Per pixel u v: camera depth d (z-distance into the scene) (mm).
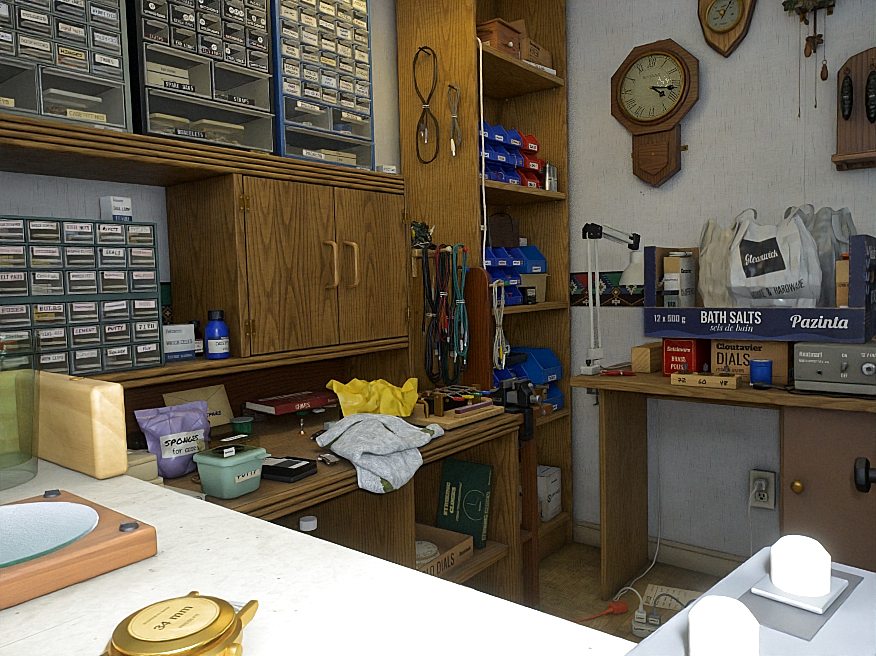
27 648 195
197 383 1612
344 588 227
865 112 1864
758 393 1693
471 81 1978
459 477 1697
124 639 175
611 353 2413
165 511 310
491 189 2113
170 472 1164
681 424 2273
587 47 2388
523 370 2289
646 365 2071
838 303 1682
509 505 1649
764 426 2109
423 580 231
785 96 2007
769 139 2042
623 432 2150
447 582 229
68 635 201
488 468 1651
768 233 1818
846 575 117
